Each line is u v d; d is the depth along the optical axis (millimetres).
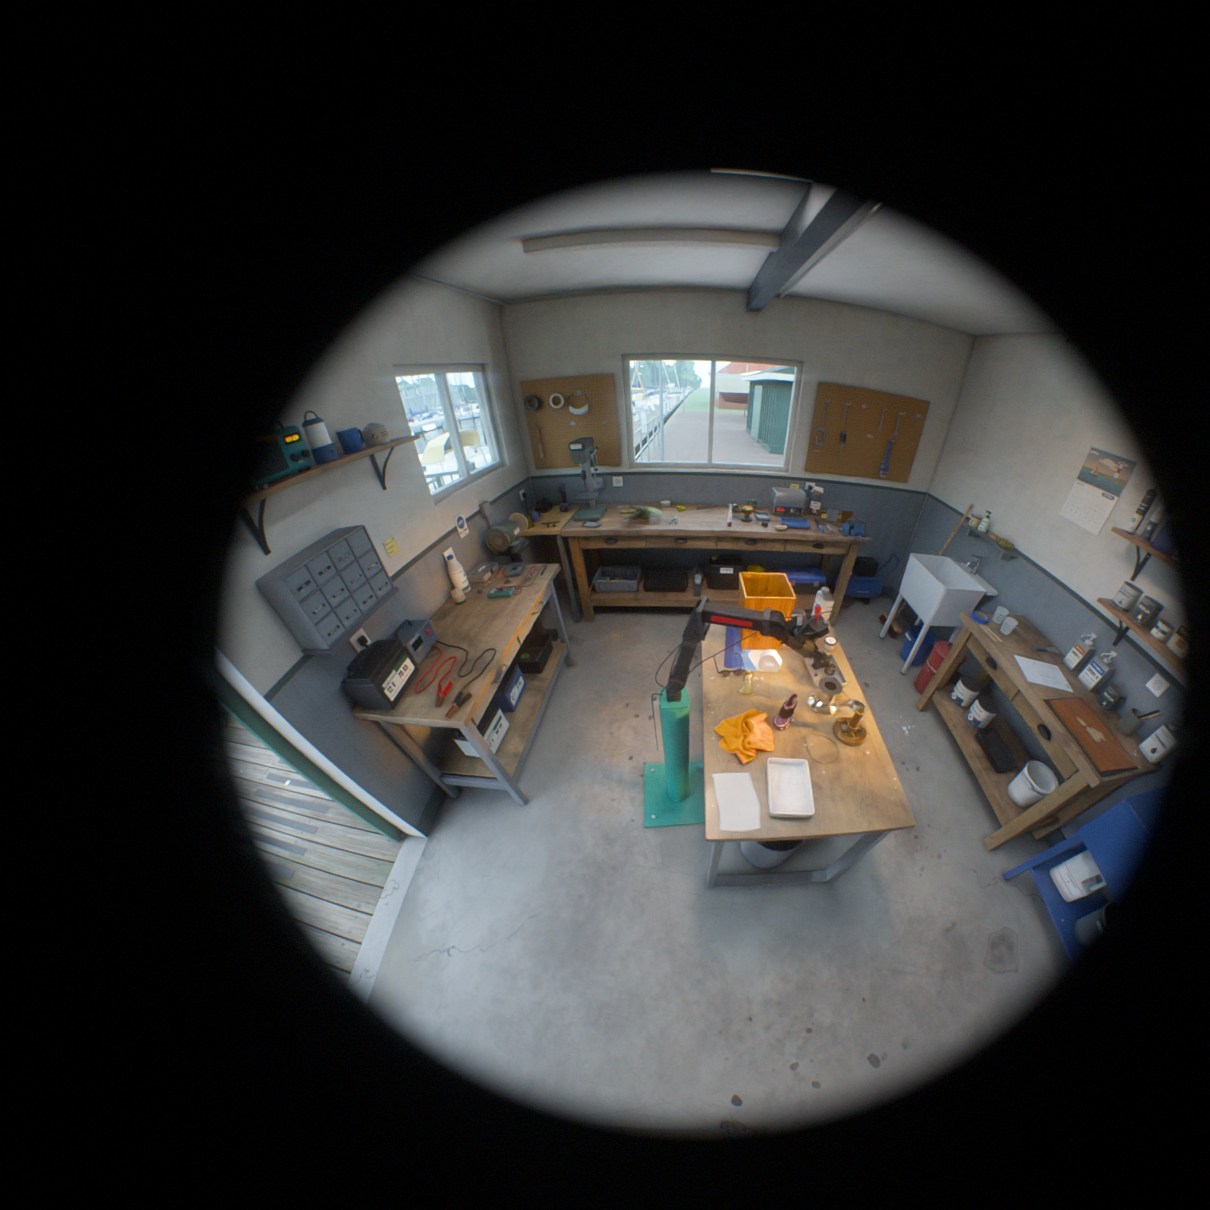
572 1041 1009
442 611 1738
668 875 1562
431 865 1475
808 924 1392
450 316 1441
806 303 1937
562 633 2434
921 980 1167
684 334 2096
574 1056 968
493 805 1770
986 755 1795
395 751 1424
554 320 1976
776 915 1427
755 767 1162
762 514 2803
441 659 1445
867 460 2679
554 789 1878
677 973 1239
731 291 1901
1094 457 1301
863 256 1129
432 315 1311
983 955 1204
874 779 1125
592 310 1954
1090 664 1378
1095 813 1327
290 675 905
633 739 2168
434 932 1243
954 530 2461
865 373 2239
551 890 1468
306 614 862
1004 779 1674
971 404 2157
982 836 1659
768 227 986
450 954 1187
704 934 1365
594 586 3104
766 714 1289
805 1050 1007
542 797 1834
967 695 2020
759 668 1535
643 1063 972
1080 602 1499
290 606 831
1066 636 1597
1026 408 1679
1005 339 1693
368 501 1209
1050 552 1679
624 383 2351
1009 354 1698
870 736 1264
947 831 1701
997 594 2132
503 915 1354
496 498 2285
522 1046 968
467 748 1677
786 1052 1005
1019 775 1549
